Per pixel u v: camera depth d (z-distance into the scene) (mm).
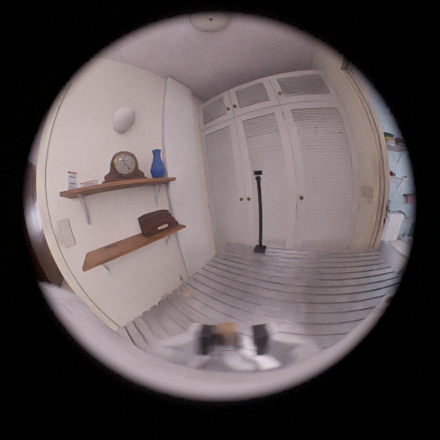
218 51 322
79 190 211
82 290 188
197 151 1070
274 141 719
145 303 528
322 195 605
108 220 433
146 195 654
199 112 1009
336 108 319
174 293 300
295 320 142
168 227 646
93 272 296
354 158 368
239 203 1018
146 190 653
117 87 267
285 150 688
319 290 196
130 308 416
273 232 897
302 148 610
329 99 314
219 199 1137
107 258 290
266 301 236
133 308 434
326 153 509
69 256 191
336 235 563
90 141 281
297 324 129
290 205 765
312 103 422
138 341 93
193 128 918
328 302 140
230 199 1077
